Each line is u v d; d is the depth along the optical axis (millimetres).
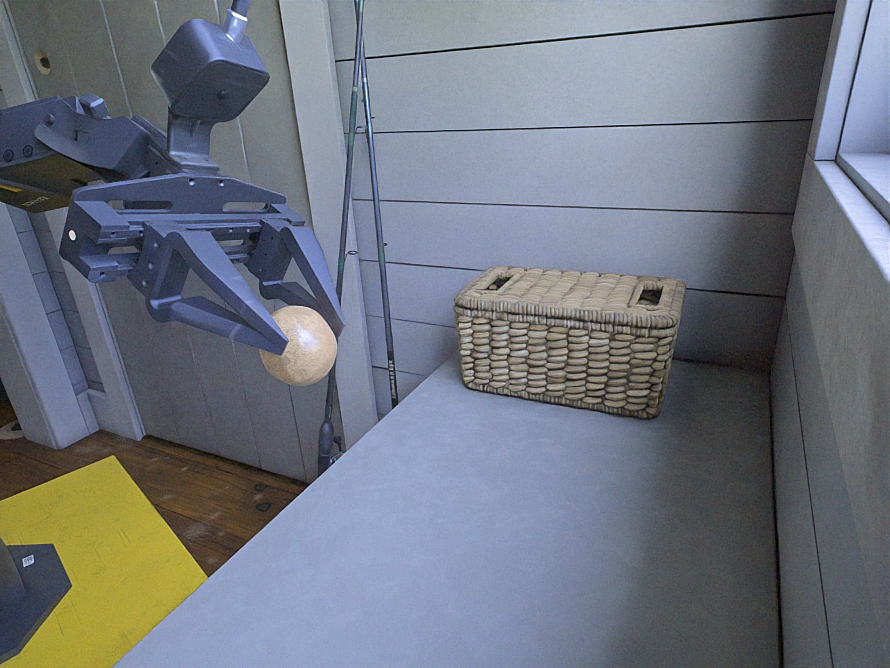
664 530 578
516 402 829
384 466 702
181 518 1441
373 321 1195
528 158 918
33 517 766
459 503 631
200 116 330
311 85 1024
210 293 1399
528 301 782
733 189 805
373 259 1134
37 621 598
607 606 497
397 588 527
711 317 885
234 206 1252
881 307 241
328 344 325
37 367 1671
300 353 311
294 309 324
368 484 671
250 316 298
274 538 597
